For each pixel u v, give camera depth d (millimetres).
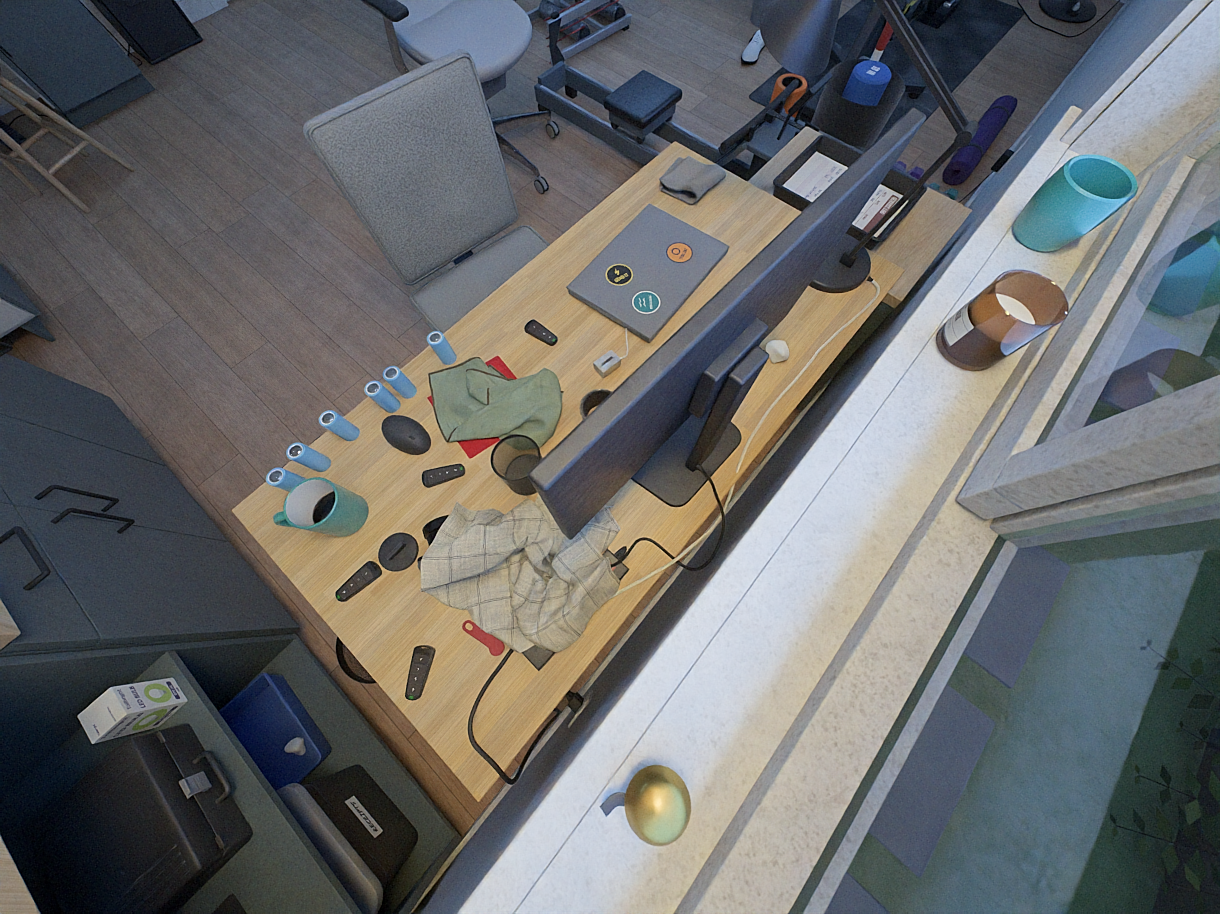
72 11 1960
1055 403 376
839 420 444
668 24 2523
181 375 1697
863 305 895
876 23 1917
